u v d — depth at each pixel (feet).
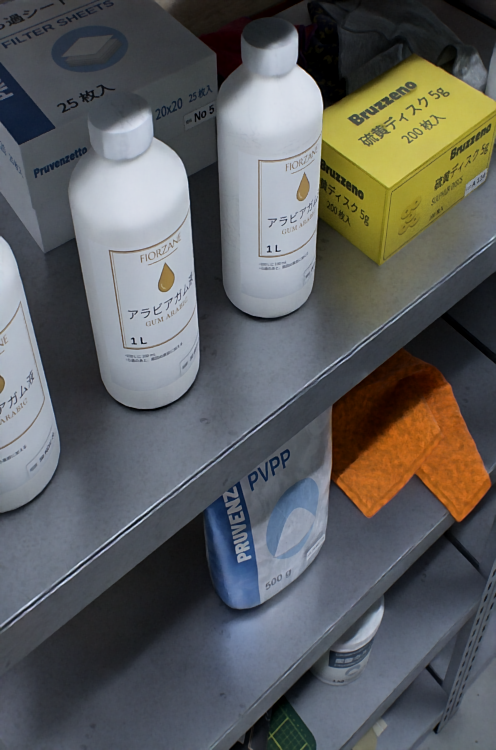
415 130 2.492
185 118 2.640
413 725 5.978
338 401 3.977
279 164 2.025
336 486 3.763
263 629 3.337
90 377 2.237
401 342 2.466
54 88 2.473
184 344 2.078
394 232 2.465
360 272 2.484
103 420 2.143
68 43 2.641
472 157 2.601
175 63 2.554
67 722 3.115
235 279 2.317
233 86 2.024
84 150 2.445
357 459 3.828
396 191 2.357
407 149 2.431
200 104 2.653
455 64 3.117
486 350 4.291
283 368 2.247
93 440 2.103
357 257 2.527
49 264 2.526
